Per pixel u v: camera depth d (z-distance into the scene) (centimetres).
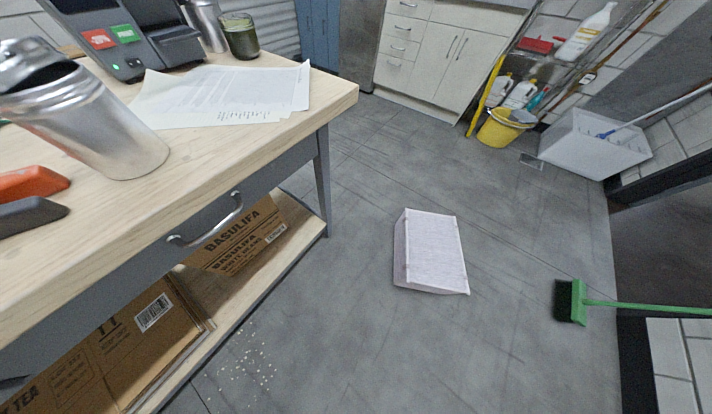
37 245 16.2
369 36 172.3
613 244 114.8
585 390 75.2
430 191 136.2
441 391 74.7
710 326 65.9
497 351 82.7
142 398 50.9
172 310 59.3
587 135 132.2
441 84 165.9
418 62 165.2
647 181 118.2
